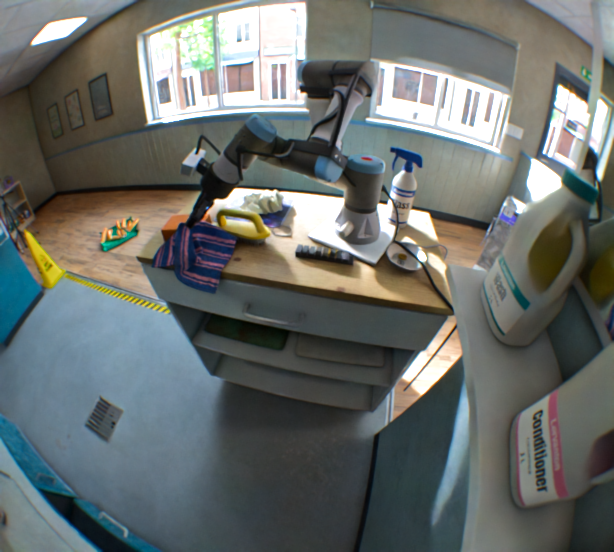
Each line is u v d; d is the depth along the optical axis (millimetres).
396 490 563
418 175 2286
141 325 1498
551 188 1345
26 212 2720
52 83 1888
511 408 172
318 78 434
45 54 1228
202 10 1449
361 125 2098
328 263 600
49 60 1504
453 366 507
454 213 2440
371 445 1017
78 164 2993
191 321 934
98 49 1640
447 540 232
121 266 1937
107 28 1437
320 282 554
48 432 811
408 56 1523
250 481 887
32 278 1444
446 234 2327
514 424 152
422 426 575
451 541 220
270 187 2777
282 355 921
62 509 414
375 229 626
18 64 893
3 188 2181
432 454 459
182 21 1594
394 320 555
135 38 1614
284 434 1068
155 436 990
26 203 2686
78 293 1678
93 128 2508
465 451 338
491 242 1384
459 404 427
